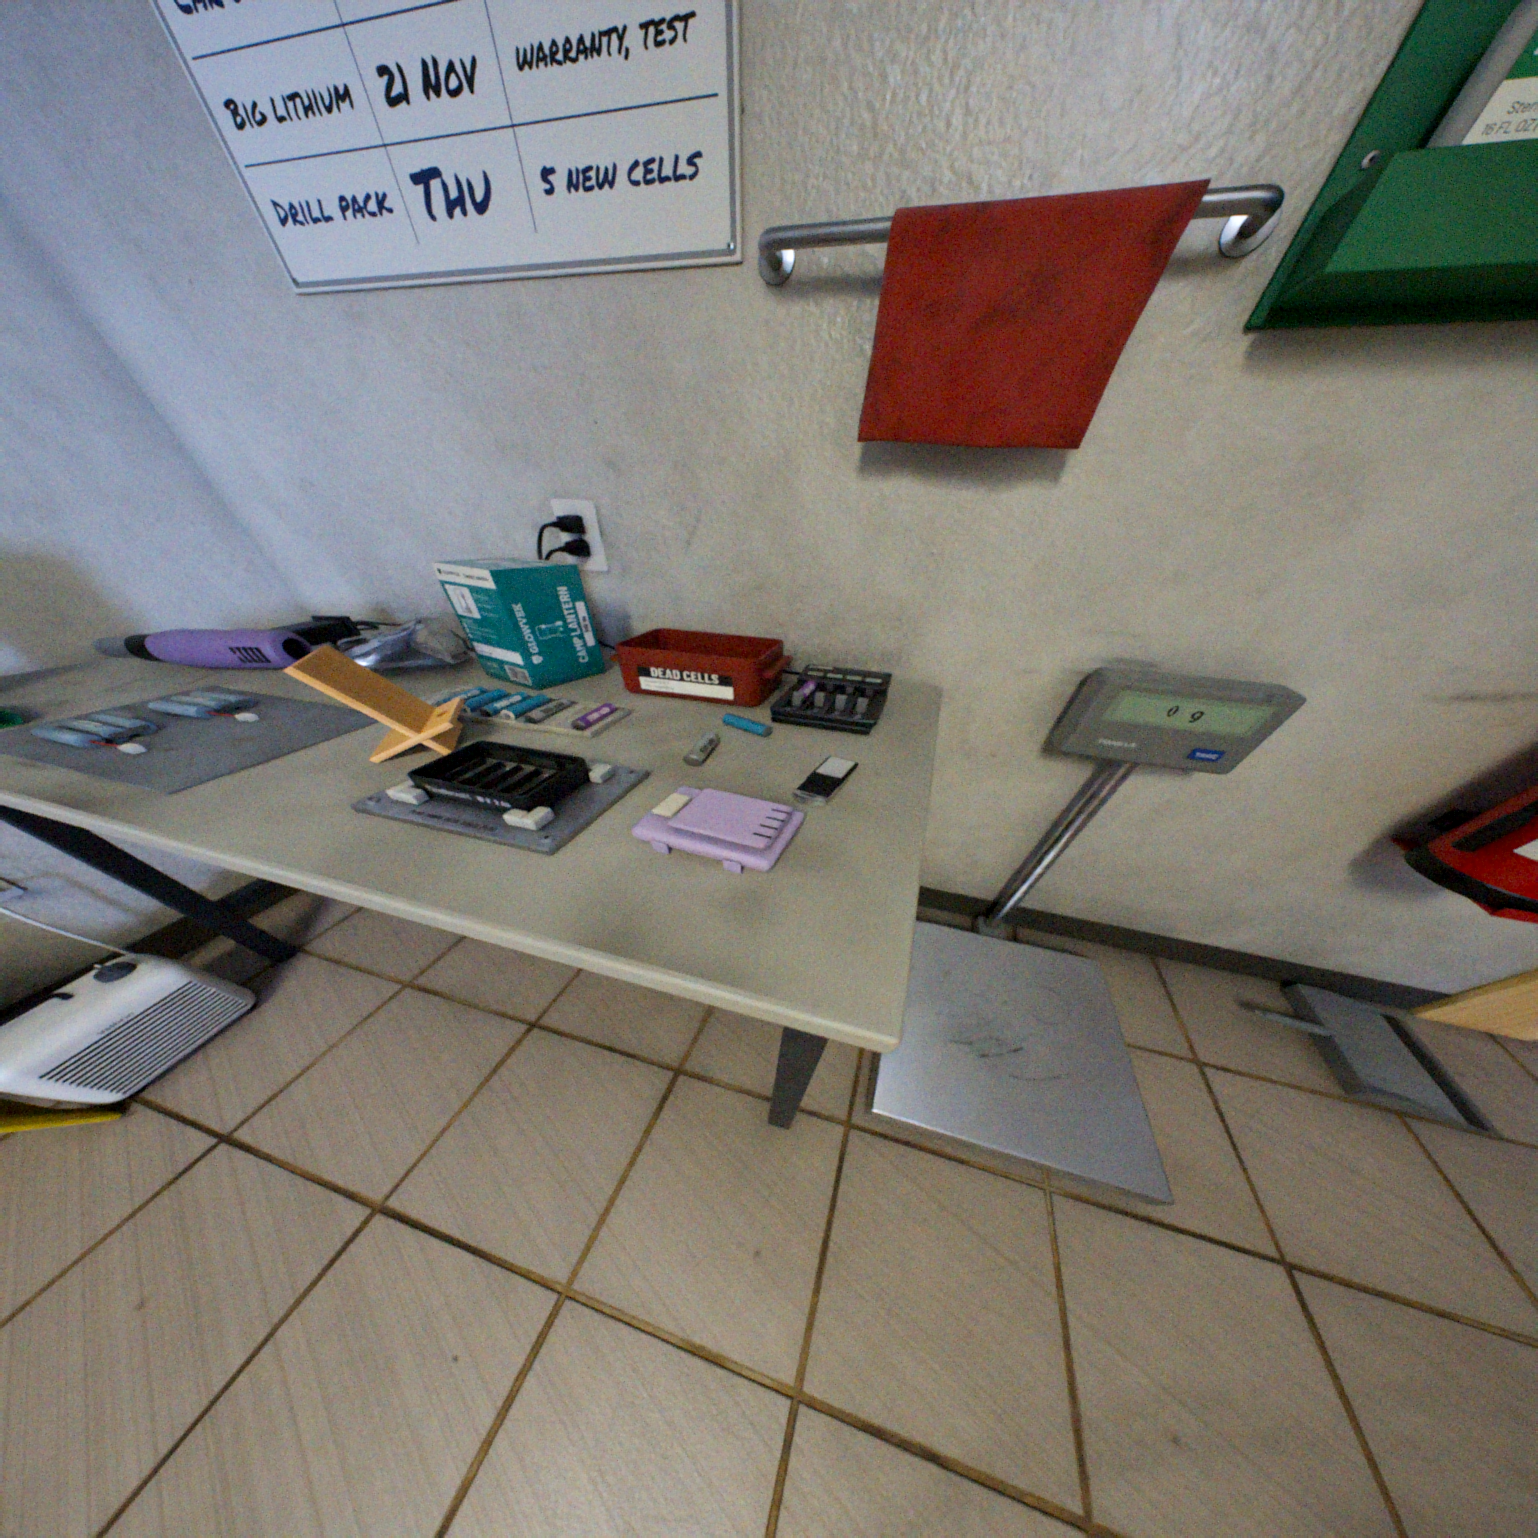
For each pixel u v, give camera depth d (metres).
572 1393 0.506
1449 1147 0.744
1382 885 0.764
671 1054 0.823
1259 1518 0.458
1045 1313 0.571
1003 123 0.362
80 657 0.737
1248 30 0.313
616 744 0.497
